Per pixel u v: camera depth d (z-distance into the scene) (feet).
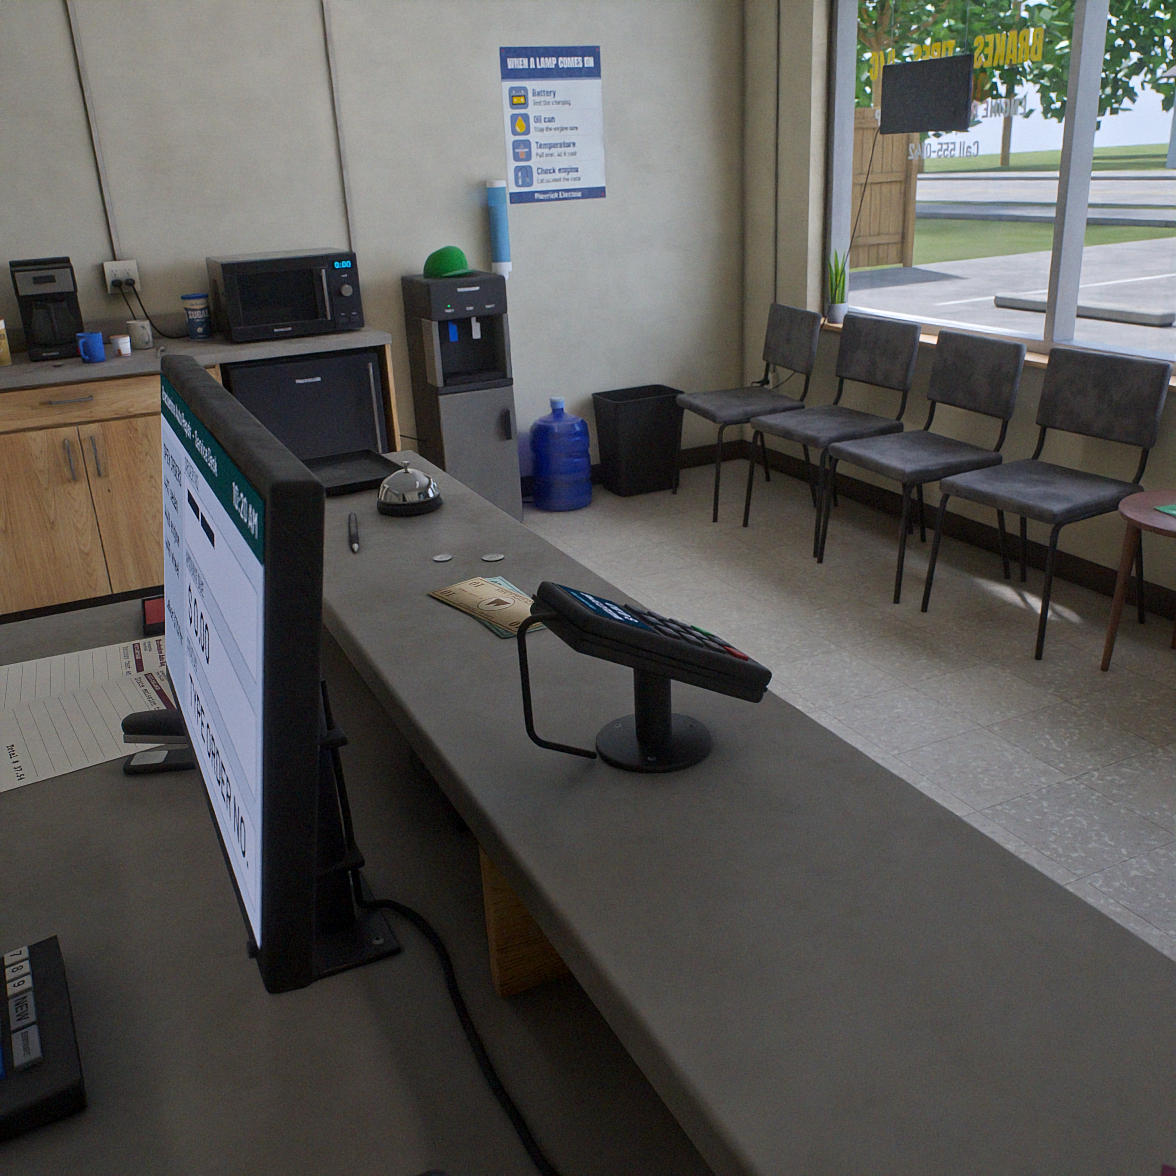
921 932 2.121
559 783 2.686
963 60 13.146
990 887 2.237
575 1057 2.577
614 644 2.532
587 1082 2.506
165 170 13.963
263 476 1.890
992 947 2.072
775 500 16.674
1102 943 2.068
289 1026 2.715
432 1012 2.736
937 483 14.826
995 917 2.151
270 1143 2.392
